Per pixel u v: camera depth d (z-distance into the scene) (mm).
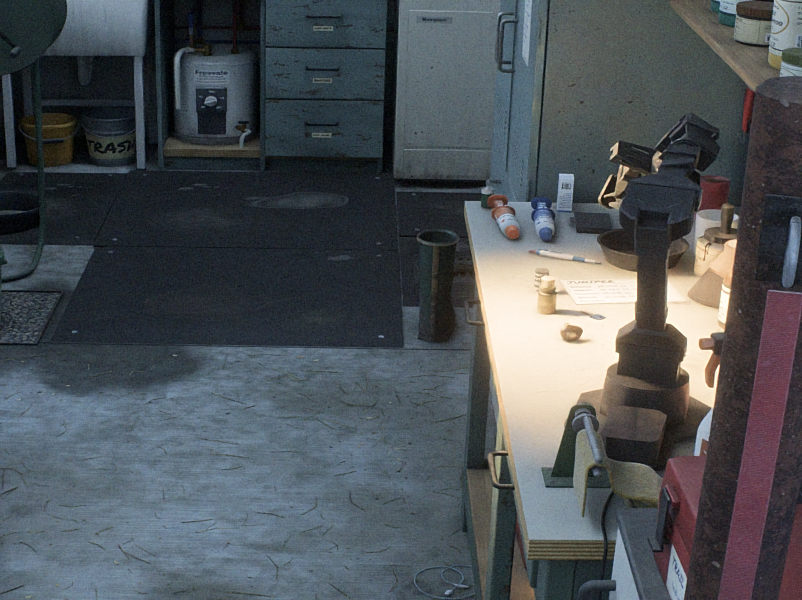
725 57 2742
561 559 2110
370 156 6433
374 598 3461
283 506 3847
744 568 1218
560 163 3491
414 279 5331
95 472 3985
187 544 3660
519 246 3206
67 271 5352
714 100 3429
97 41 6211
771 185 1120
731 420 1211
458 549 3669
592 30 3355
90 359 4657
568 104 3429
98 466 4017
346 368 4643
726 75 3403
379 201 6133
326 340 4820
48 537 3668
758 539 1204
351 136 6393
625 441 2267
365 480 3986
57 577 3501
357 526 3764
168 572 3539
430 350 4784
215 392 4462
